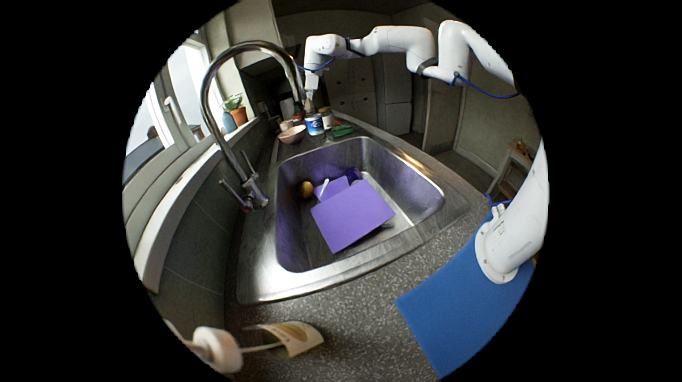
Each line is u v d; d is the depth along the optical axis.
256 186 0.306
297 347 0.068
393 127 2.338
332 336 0.123
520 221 0.068
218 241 0.228
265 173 0.467
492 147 1.116
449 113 1.423
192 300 0.099
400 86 1.836
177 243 0.123
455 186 0.257
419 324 0.109
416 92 2.084
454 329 0.083
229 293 0.175
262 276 0.198
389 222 0.422
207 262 0.174
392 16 1.183
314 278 0.187
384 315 0.133
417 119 2.433
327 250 0.395
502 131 0.857
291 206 0.449
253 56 0.522
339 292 0.168
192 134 0.323
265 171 0.479
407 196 0.390
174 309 0.057
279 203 0.352
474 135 1.359
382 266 0.182
